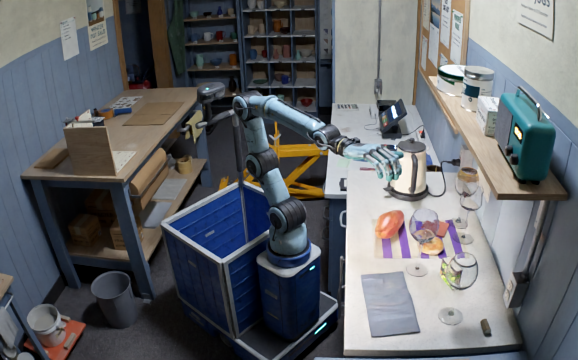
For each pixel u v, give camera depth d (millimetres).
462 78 1493
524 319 1131
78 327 2210
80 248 2569
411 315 1245
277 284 1887
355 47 3145
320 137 1477
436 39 2416
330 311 2241
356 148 1402
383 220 1554
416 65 3172
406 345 1151
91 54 2919
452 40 2039
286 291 1885
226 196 2401
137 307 2504
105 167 2107
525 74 1193
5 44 1891
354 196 1865
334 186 2245
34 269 2302
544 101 1066
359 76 3249
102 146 2050
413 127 2893
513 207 1308
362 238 1603
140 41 5013
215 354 2203
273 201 1828
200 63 4903
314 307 2086
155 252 2991
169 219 2135
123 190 2190
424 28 2788
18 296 2095
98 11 2921
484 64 1602
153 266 2855
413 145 1772
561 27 905
